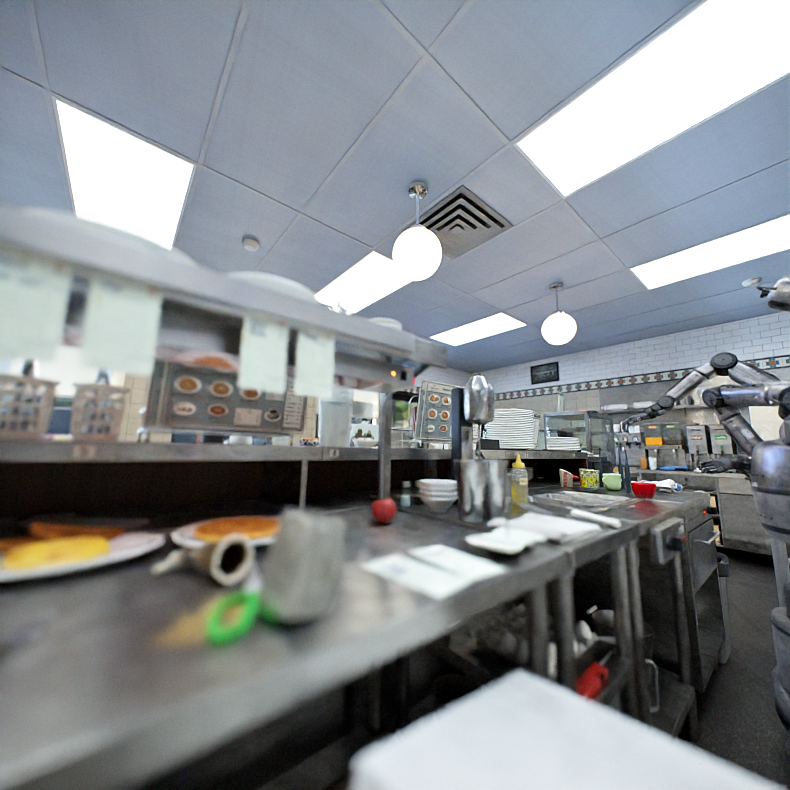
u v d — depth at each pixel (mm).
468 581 523
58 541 548
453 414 1352
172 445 833
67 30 1338
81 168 2011
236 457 925
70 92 1575
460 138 1768
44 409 786
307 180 2066
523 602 1736
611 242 2614
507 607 1217
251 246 2673
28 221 457
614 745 373
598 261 2876
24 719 247
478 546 719
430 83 1505
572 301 3647
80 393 821
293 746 945
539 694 460
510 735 358
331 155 1886
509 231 2508
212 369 956
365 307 3897
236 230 2559
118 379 3349
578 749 355
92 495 1006
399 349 882
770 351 3830
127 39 1364
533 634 668
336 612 418
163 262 553
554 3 1229
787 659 1176
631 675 906
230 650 336
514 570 578
